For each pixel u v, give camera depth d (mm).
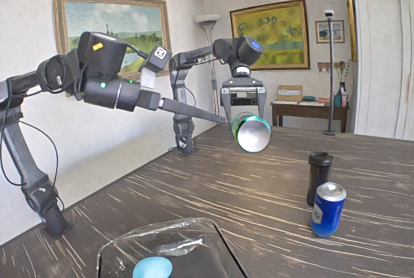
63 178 1311
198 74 2493
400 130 1172
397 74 1079
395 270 263
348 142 848
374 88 1218
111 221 543
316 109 1832
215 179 718
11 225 973
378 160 655
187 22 2208
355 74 1489
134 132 1829
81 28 1235
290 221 474
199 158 895
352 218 432
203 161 863
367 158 686
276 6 1887
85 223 534
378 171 590
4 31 832
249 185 656
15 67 946
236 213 537
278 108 2061
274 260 375
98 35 247
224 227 492
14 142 400
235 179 702
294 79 2138
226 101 497
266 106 2449
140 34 1677
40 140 1153
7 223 950
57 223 476
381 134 1281
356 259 322
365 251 332
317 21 1736
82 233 492
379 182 534
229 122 466
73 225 519
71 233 490
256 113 2559
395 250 304
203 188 672
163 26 1860
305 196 556
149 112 1948
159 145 2103
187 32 2233
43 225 516
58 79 278
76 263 390
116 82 288
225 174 742
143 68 316
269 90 2356
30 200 421
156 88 1982
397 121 1171
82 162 1436
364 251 333
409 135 1134
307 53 1915
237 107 2688
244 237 451
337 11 1609
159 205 605
